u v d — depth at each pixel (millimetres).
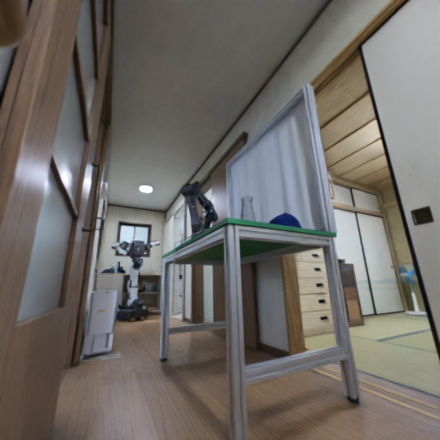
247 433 704
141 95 2195
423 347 1769
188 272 3563
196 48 1776
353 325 2672
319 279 2466
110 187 4155
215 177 2845
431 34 996
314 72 1555
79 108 764
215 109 2394
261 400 996
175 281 4419
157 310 4430
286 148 1607
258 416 875
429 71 990
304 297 2299
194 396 1047
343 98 2287
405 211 1016
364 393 1043
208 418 869
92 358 1672
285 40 1735
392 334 2230
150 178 3860
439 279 891
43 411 647
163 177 3839
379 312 3593
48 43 373
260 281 1875
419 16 1045
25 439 496
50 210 555
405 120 1053
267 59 1875
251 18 1589
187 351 1802
